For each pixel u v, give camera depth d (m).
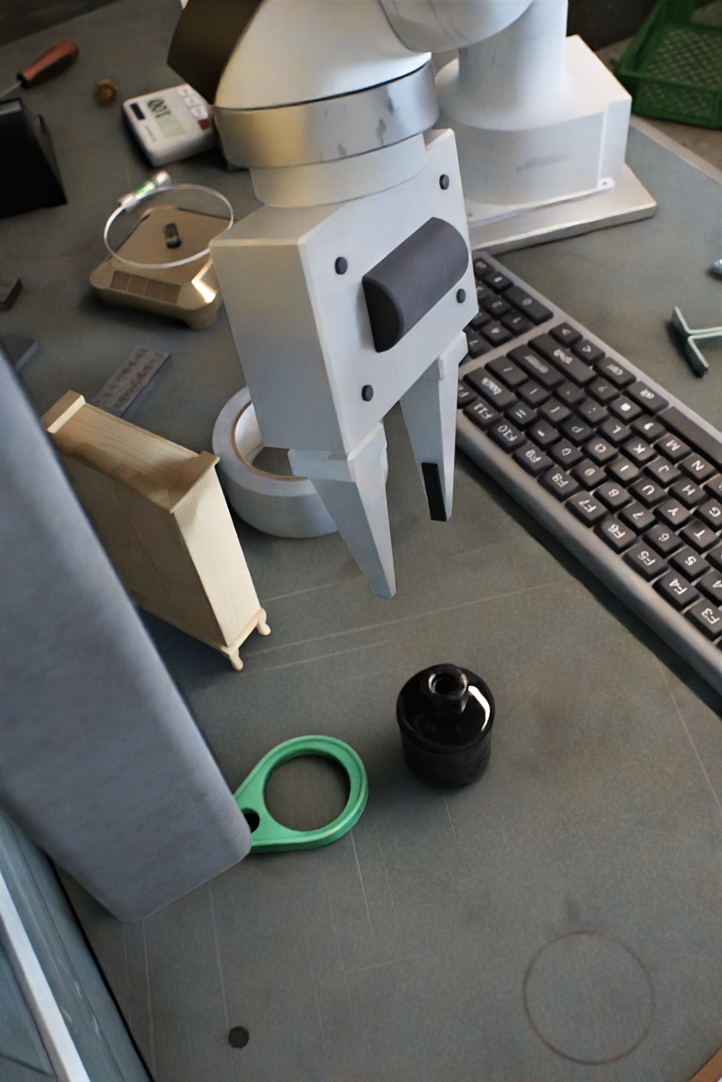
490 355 0.717
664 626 0.579
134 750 0.240
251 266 0.336
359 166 0.340
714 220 0.804
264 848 0.535
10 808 0.231
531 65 0.735
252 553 0.658
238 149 0.343
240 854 0.318
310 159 0.331
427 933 0.508
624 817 0.532
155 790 0.259
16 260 0.865
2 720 0.205
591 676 0.582
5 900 0.396
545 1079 0.463
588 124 0.762
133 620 0.211
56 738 0.219
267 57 0.315
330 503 0.407
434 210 0.398
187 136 0.918
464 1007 0.486
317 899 0.524
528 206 0.808
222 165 0.915
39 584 0.183
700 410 0.690
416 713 0.516
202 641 0.600
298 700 0.593
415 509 0.665
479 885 0.519
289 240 0.324
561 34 0.733
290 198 0.349
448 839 0.535
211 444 0.717
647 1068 0.461
